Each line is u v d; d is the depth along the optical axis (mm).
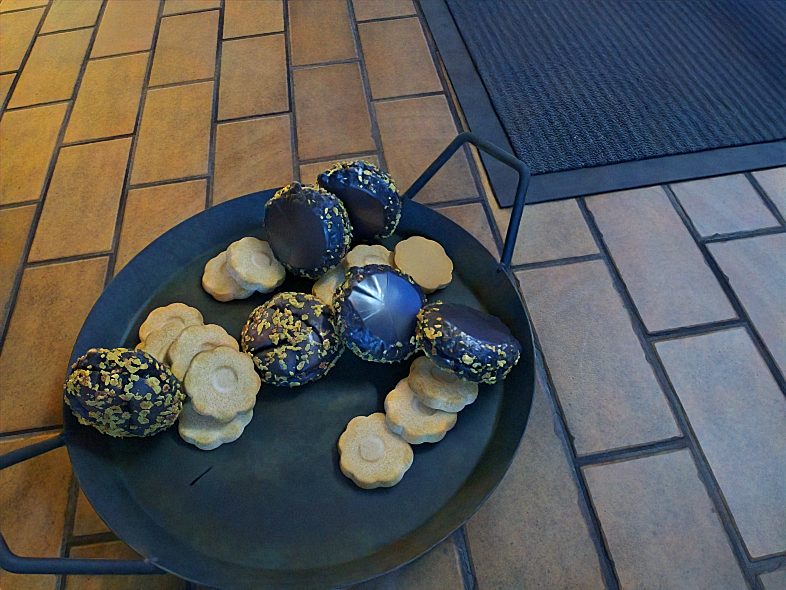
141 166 721
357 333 498
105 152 741
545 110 736
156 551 417
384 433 482
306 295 538
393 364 534
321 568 429
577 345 543
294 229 557
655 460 476
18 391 540
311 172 699
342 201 576
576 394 514
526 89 764
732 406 500
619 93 751
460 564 436
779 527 439
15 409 529
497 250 615
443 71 809
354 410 507
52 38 921
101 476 458
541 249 613
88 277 619
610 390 515
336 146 725
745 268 587
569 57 803
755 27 835
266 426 499
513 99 752
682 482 464
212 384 483
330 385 522
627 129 708
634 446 484
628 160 678
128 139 754
